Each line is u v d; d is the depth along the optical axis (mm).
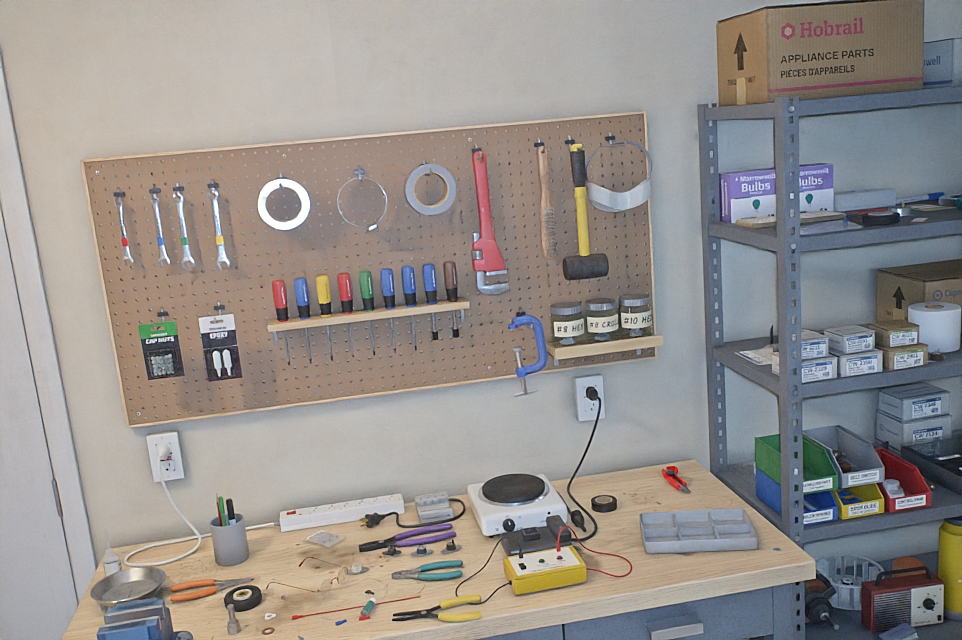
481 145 2170
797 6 1937
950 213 2087
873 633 2266
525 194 2212
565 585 1831
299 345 2182
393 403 2279
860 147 2377
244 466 2241
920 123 2395
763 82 1972
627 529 2067
